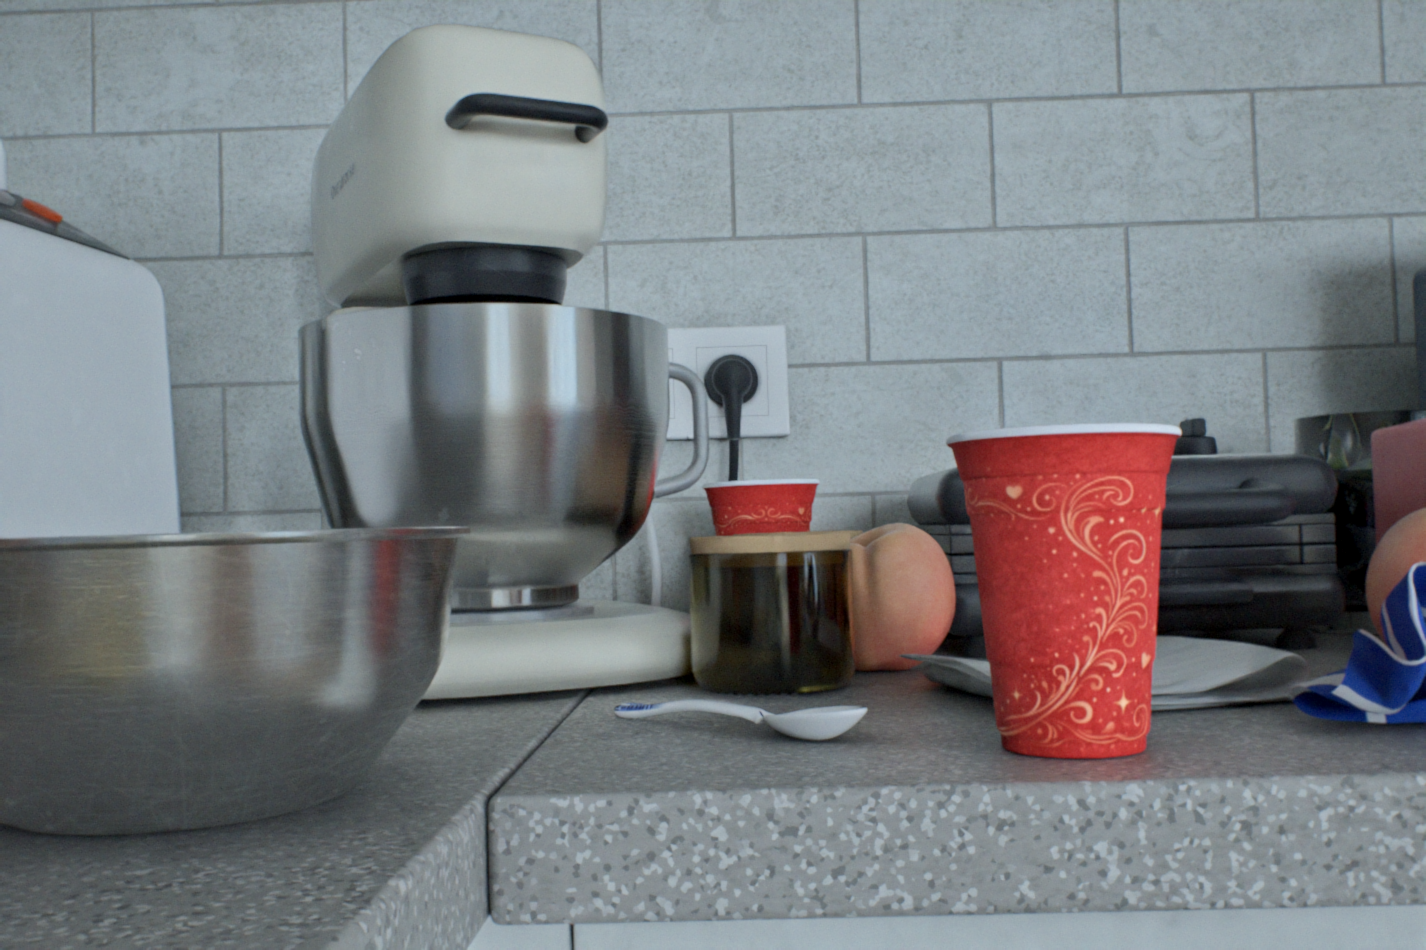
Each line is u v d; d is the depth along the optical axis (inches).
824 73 41.08
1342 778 16.04
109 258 25.46
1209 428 40.33
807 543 25.15
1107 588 17.43
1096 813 16.05
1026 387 40.54
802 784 16.49
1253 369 40.36
